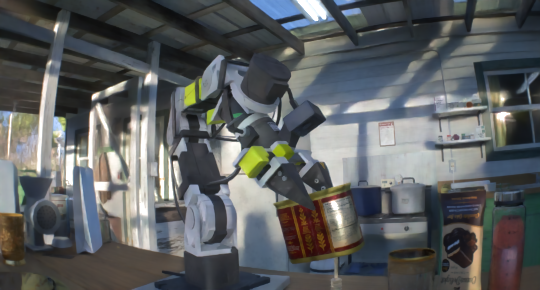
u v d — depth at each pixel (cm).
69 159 577.1
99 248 87.0
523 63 249.6
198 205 54.5
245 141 43.2
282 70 43.3
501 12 250.6
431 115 292.9
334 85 341.4
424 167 290.6
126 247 93.1
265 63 42.4
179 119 62.1
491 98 278.2
